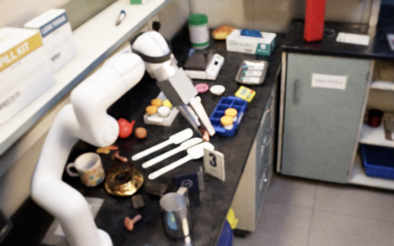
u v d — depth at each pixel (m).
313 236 2.077
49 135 0.933
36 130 1.161
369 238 2.030
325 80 1.897
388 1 4.899
